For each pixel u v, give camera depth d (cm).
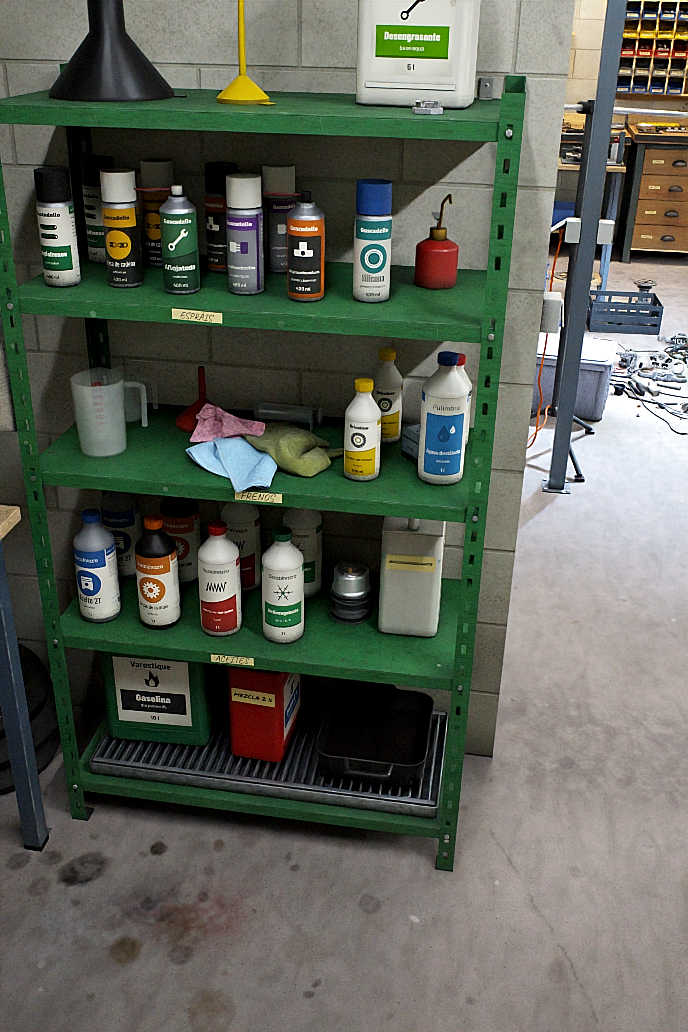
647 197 718.3
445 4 160.1
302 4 185.9
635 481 405.8
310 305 176.8
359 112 160.6
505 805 242.1
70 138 201.6
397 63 165.6
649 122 742.6
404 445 201.8
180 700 229.9
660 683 286.3
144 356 223.1
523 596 326.7
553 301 207.0
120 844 229.1
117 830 232.9
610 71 327.5
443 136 155.1
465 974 200.0
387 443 208.9
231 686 223.9
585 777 251.3
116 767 229.9
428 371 213.8
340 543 236.3
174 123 160.9
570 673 289.9
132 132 201.5
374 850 228.8
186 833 232.4
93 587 211.5
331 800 223.6
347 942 206.4
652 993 196.7
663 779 251.0
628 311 607.7
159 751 236.1
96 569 209.6
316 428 215.5
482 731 254.1
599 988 197.5
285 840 231.0
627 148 762.0
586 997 195.7
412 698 244.2
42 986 195.9
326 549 237.7
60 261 182.5
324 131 157.6
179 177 204.1
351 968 200.8
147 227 196.7
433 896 217.3
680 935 209.0
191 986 196.6
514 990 196.9
